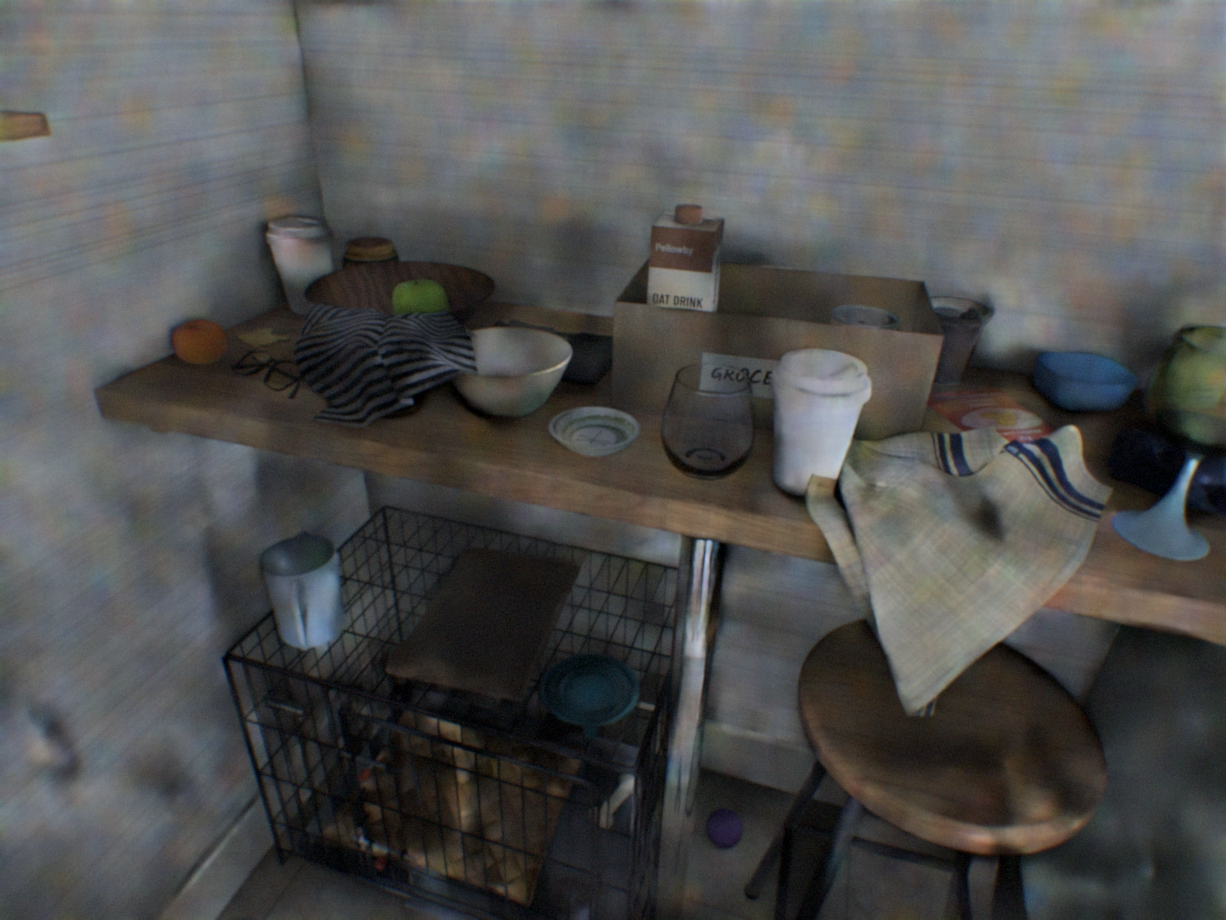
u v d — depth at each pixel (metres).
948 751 0.815
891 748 0.816
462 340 0.921
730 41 0.982
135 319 0.967
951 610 0.691
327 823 1.439
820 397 0.692
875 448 0.803
